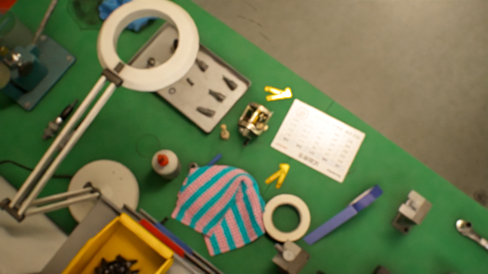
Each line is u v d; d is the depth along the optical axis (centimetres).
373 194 118.4
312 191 128.1
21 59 123.1
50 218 127.3
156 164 119.4
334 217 121.2
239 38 139.1
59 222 125.5
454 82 222.9
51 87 134.2
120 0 139.5
